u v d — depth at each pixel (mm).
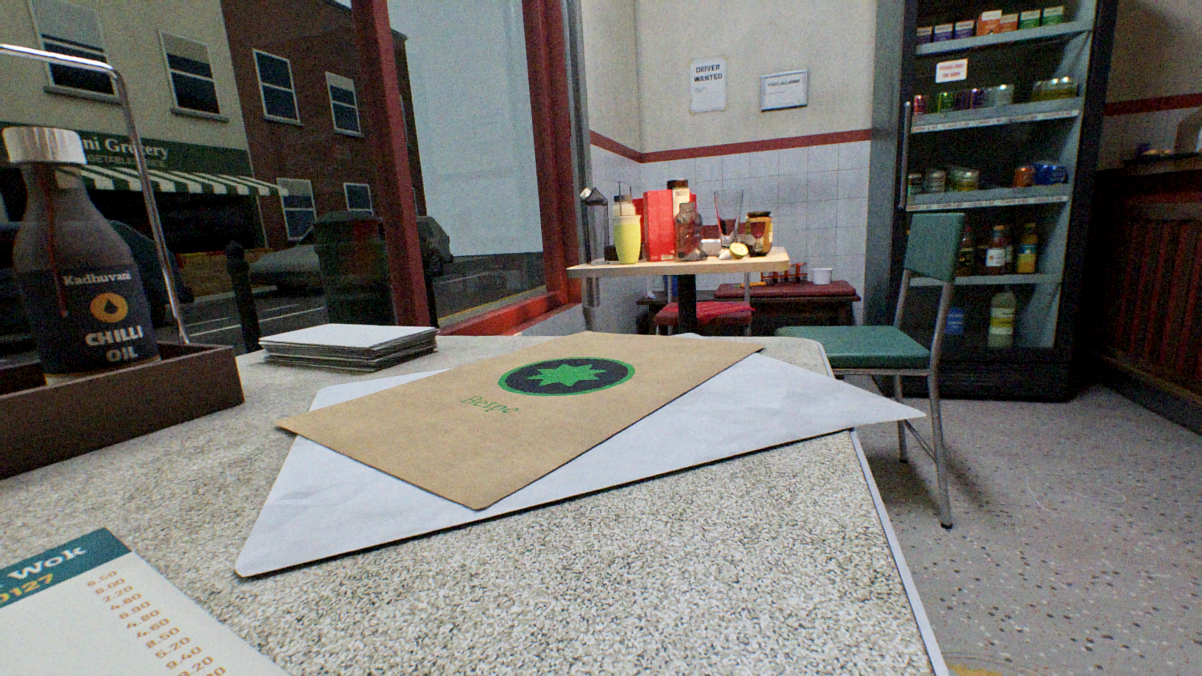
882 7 2464
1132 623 1066
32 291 325
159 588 185
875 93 2619
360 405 367
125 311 351
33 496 266
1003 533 1380
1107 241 2303
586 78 2202
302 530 213
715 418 305
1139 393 2156
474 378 418
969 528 1410
